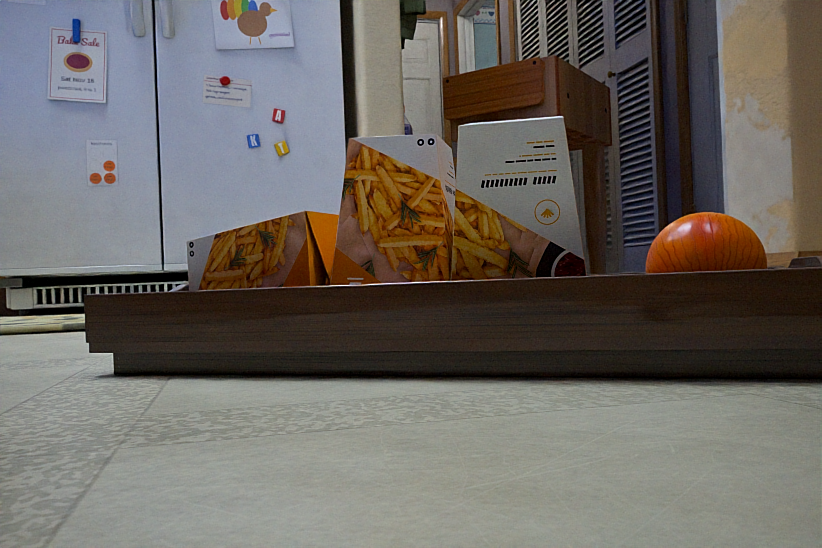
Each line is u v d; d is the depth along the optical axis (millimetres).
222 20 1986
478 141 499
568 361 457
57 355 764
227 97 1987
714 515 193
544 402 372
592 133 2958
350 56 2177
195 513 212
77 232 1895
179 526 201
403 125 2038
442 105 5540
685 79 2740
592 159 3101
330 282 613
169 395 447
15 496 237
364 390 436
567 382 436
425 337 473
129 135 1928
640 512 197
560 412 343
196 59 1970
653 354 440
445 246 553
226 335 522
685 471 235
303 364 518
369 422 337
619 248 3302
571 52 3694
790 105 1040
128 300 551
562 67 2713
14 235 1860
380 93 2021
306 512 208
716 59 2591
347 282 567
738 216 1149
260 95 2009
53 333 1182
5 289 2098
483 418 336
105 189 1912
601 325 436
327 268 613
